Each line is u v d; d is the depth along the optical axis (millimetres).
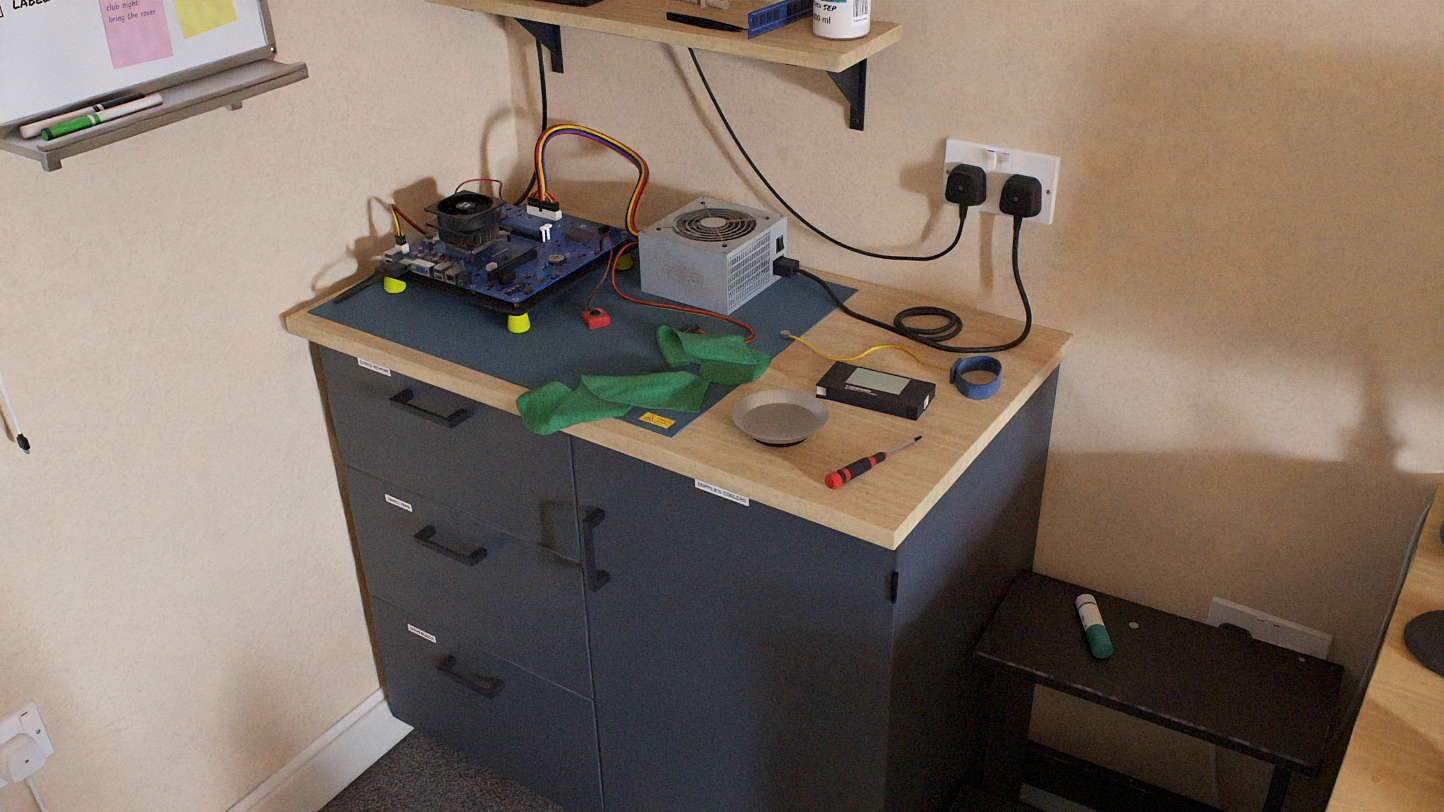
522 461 1641
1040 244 1627
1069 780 1849
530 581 1749
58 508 1554
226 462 1744
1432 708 1180
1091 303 1624
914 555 1401
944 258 1712
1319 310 1473
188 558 1736
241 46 1575
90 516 1593
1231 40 1397
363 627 2064
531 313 1724
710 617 1573
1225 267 1510
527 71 1972
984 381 1553
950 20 1561
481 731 1999
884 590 1392
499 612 1824
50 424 1515
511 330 1673
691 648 1621
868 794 1557
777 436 1437
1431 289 1399
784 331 1652
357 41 1734
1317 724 1508
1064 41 1497
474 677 1940
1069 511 1782
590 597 1690
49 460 1527
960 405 1507
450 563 1838
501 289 1681
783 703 1569
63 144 1340
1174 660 1602
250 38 1582
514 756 1978
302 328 1721
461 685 1971
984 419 1480
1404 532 1535
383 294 1781
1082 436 1717
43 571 1561
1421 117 1331
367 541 1935
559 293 1704
